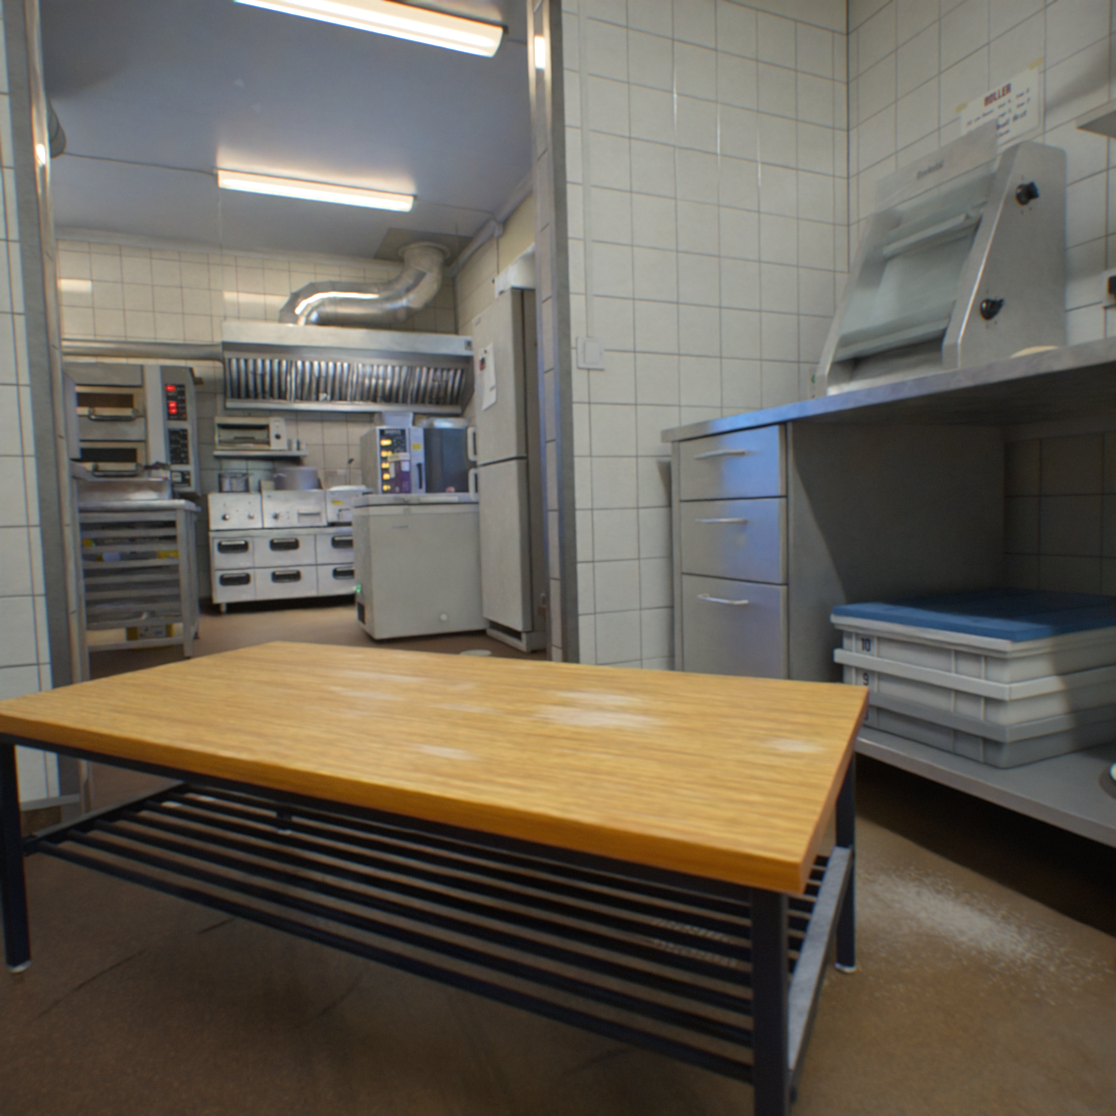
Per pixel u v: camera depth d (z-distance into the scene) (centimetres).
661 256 218.0
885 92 228.6
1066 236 182.1
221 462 594.1
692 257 222.1
